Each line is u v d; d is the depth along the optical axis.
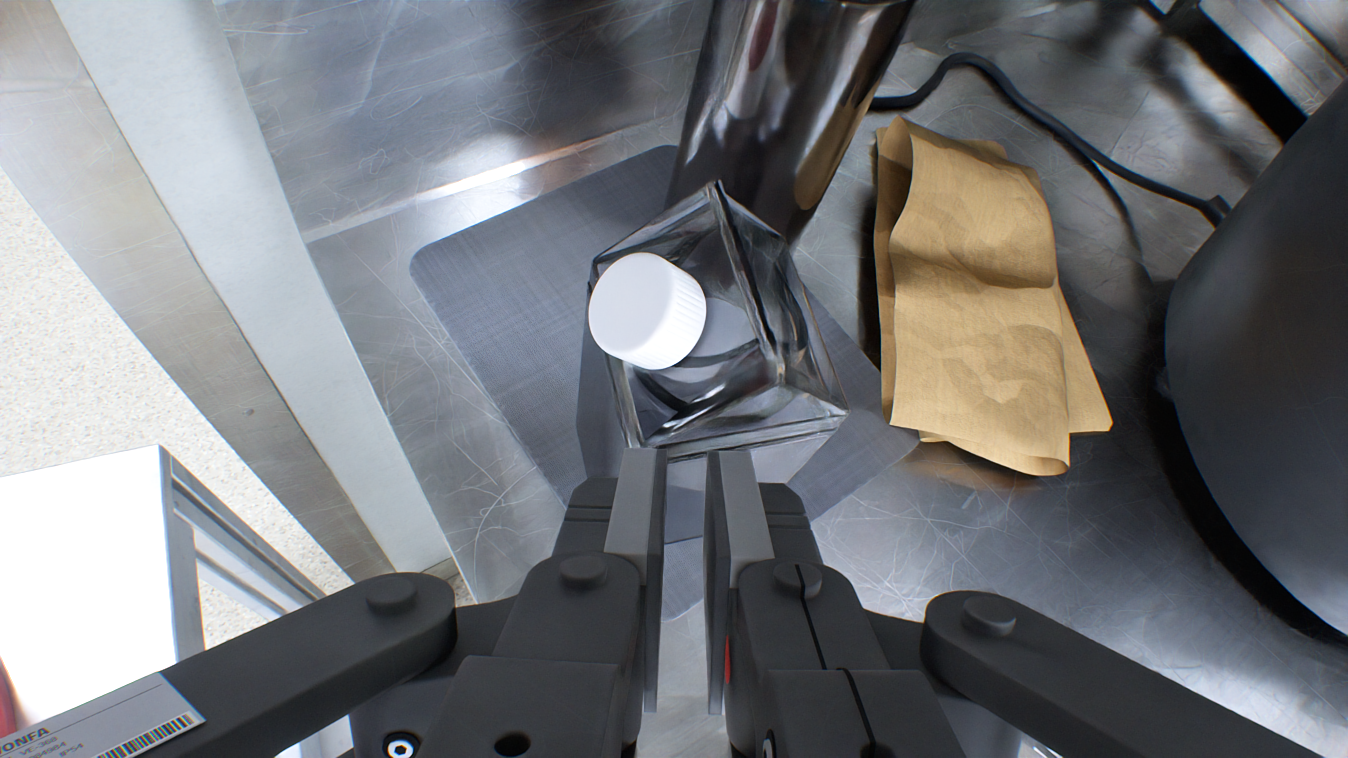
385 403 0.372
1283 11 0.557
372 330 0.388
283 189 0.370
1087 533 0.402
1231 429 0.380
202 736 0.057
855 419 0.405
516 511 0.359
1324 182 0.323
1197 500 0.423
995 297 0.438
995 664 0.069
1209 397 0.394
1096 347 0.458
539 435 0.373
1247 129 0.588
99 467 0.449
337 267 0.400
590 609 0.076
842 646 0.071
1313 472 0.336
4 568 0.414
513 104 0.404
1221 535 0.415
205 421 1.255
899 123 0.470
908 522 0.389
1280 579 0.384
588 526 0.104
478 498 0.359
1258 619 0.396
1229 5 0.604
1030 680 0.067
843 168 0.488
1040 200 0.475
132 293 0.400
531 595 0.078
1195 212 0.530
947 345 0.411
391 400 0.373
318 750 0.933
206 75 0.324
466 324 0.393
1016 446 0.389
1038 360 0.417
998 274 0.455
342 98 0.344
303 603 0.742
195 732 0.057
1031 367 0.414
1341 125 0.322
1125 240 0.503
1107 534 0.404
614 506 0.101
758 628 0.074
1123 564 0.397
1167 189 0.500
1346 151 0.312
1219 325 0.389
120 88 0.305
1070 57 0.584
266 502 1.216
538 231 0.425
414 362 0.384
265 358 0.516
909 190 0.471
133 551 0.432
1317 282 0.320
